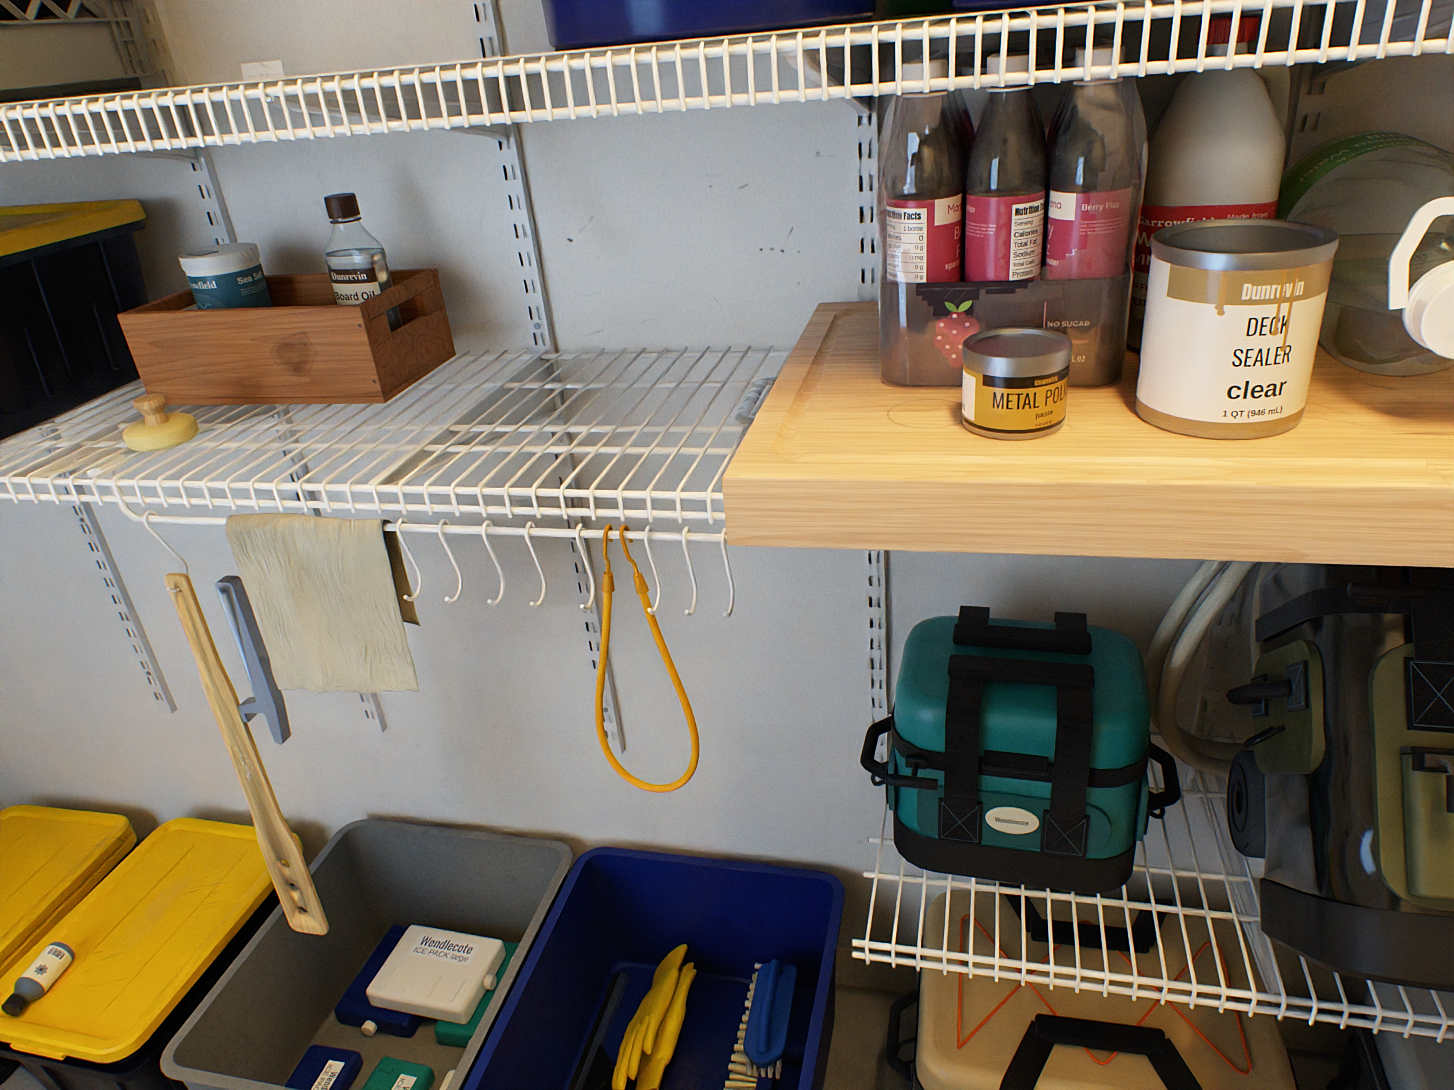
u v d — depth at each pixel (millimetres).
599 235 1142
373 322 1046
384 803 1702
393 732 1613
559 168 1117
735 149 1063
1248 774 1022
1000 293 756
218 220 1247
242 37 1130
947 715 963
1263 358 638
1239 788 1054
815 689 1376
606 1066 1481
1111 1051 1127
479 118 704
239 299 1141
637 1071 1397
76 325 1138
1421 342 647
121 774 1836
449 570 1427
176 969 1490
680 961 1568
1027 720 956
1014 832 1011
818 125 1033
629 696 1460
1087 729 928
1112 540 645
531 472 1316
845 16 728
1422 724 759
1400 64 896
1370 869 761
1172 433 685
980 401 697
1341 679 801
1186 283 640
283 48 1125
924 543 676
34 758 1875
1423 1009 1180
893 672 1332
